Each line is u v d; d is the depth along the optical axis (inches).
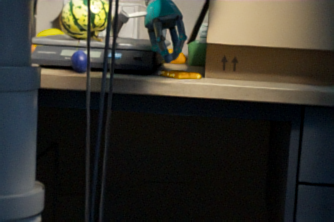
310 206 63.17
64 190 91.98
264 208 90.40
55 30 80.26
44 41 67.99
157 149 90.47
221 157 90.01
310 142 62.49
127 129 90.43
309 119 62.25
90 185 91.66
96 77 61.93
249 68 65.24
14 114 43.27
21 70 42.98
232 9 63.97
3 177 43.48
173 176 90.74
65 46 68.90
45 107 90.85
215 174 90.32
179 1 88.04
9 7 42.65
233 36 63.30
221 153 89.94
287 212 63.50
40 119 91.08
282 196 66.41
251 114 62.68
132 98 63.26
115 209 91.80
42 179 92.02
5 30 42.74
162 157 90.55
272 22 63.36
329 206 63.05
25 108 43.74
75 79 62.02
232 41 63.18
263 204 90.35
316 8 63.40
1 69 42.42
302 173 62.87
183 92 61.49
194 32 67.89
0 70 42.41
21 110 43.54
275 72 65.04
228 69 65.45
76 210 92.19
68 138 91.12
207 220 91.11
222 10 64.02
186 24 88.31
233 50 65.20
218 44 65.27
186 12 88.14
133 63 65.02
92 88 62.01
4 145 43.23
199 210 91.03
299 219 63.38
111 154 90.97
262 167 89.79
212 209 90.89
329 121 62.15
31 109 44.24
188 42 65.78
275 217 72.08
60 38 69.47
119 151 90.85
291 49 64.65
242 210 90.63
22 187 44.31
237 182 90.24
